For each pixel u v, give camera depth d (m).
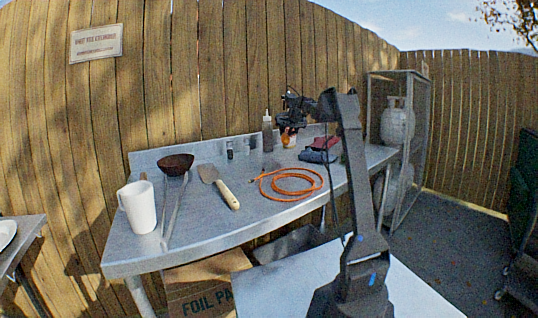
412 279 0.331
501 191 1.005
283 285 0.412
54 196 0.571
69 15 0.523
